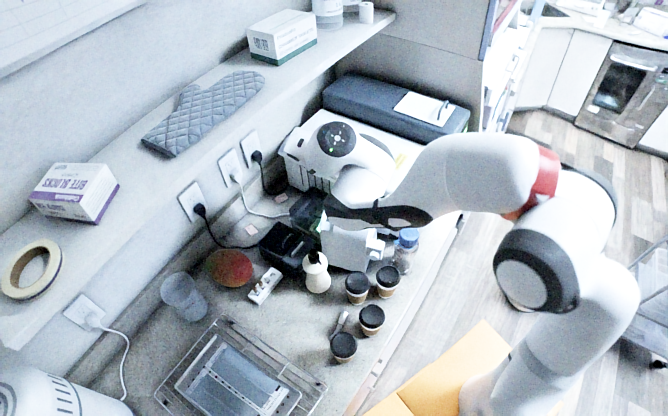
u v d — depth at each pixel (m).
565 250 0.323
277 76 0.787
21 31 0.445
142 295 0.927
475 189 0.414
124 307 0.901
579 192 0.365
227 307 0.993
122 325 0.888
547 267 0.322
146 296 0.936
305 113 1.299
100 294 0.809
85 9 0.509
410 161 1.032
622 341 1.627
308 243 1.044
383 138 1.104
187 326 0.959
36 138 0.539
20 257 0.479
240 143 1.061
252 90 0.721
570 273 0.320
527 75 2.598
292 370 0.871
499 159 0.383
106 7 0.538
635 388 1.471
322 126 0.626
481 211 0.442
